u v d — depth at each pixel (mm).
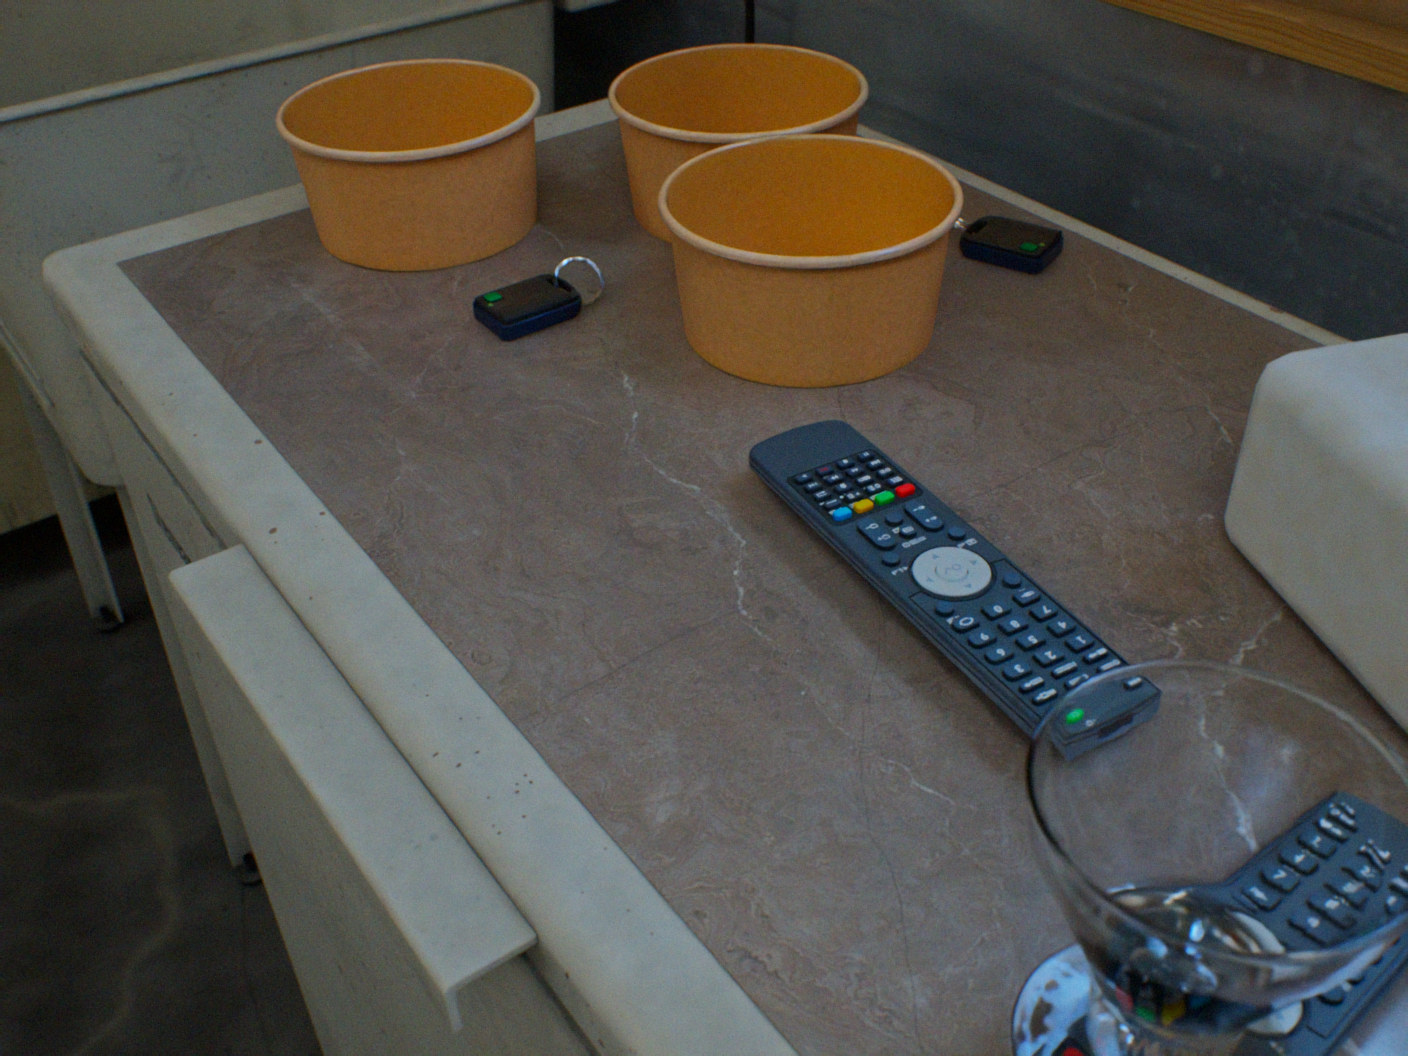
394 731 519
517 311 728
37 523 1985
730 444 648
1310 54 782
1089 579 563
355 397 690
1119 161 925
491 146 770
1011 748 491
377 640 548
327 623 562
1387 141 768
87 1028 1386
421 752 505
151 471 794
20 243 1052
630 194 872
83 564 1815
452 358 718
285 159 1136
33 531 1988
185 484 688
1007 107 988
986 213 835
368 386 698
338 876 794
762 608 555
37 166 1025
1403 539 462
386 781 505
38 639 1855
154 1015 1396
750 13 1147
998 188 865
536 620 553
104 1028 1386
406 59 1151
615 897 447
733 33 1219
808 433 616
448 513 612
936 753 491
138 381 717
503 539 596
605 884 451
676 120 878
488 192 784
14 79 1496
